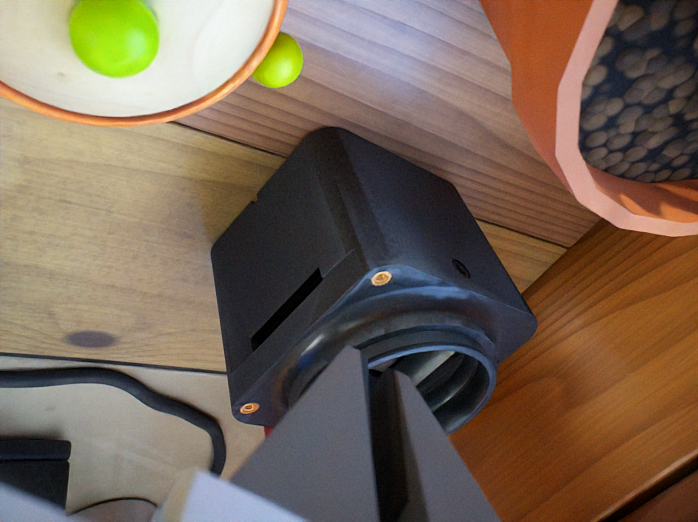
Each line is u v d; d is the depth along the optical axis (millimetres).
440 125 273
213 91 153
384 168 256
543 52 132
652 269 328
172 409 346
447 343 212
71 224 258
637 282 332
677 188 179
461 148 285
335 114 256
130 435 362
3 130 225
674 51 145
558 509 336
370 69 246
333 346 212
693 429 297
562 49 127
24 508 52
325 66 240
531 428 359
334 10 226
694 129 164
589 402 336
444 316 216
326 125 258
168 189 259
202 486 70
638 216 163
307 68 238
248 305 244
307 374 216
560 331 359
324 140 251
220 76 144
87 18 108
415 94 259
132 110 142
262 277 244
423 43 244
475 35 248
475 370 244
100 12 108
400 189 250
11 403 318
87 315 293
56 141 232
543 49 132
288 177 256
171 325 313
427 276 212
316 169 243
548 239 344
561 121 135
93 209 256
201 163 254
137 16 110
